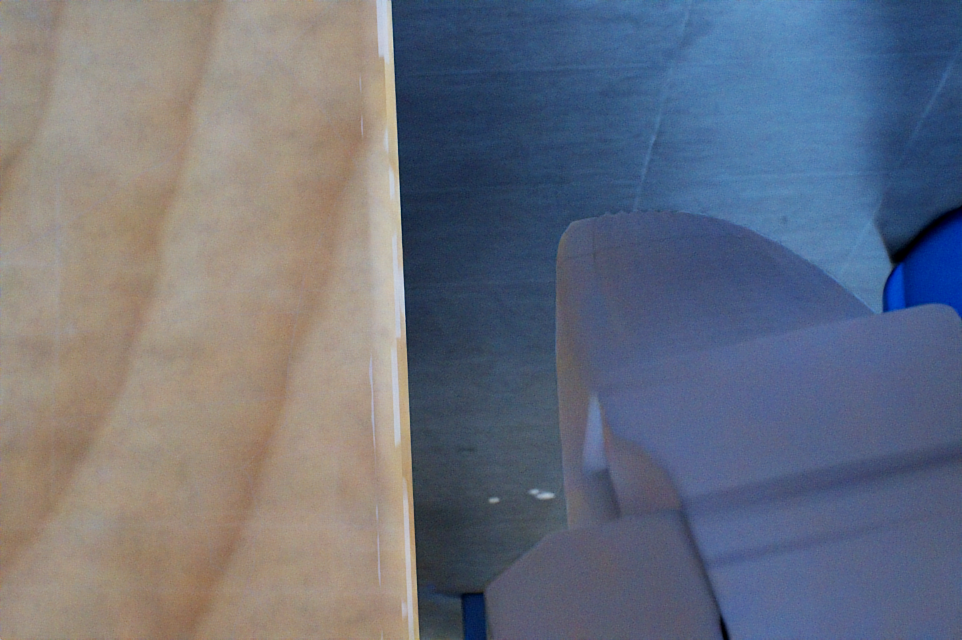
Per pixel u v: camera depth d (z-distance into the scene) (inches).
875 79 71.44
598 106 72.09
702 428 3.19
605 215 4.40
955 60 70.51
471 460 107.92
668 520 2.99
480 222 80.47
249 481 7.17
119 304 7.33
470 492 113.11
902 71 71.02
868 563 2.79
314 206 7.45
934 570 2.75
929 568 2.75
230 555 7.09
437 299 87.42
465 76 69.52
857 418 3.14
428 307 88.19
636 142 74.85
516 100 71.32
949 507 2.87
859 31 68.26
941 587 2.71
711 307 3.70
